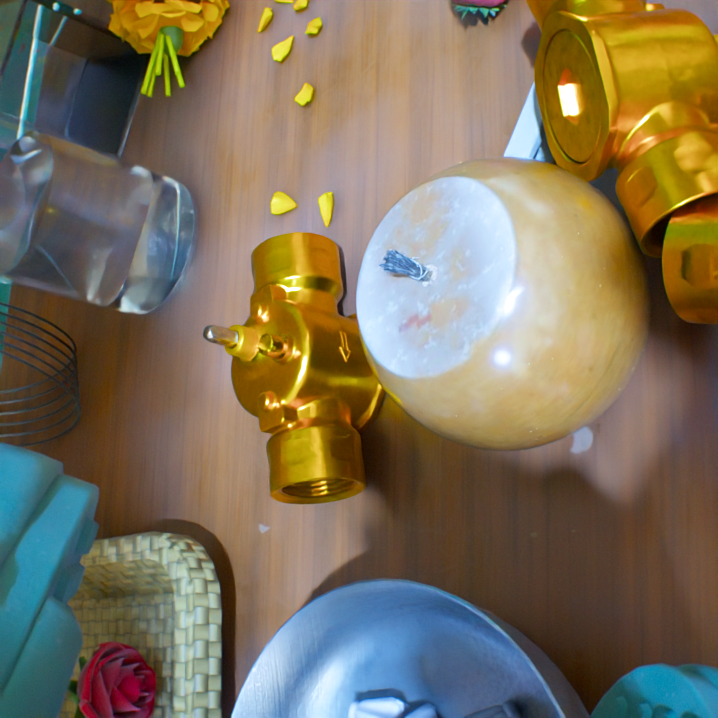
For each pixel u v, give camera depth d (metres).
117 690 0.385
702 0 0.294
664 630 0.263
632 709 0.087
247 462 0.401
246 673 0.377
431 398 0.257
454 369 0.248
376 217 0.378
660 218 0.245
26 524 0.067
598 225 0.250
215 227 0.451
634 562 0.274
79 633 0.060
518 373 0.244
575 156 0.274
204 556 0.377
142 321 0.478
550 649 0.287
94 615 0.454
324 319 0.346
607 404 0.264
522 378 0.245
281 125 0.432
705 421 0.268
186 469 0.429
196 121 0.482
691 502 0.266
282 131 0.431
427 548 0.328
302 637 0.306
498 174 0.256
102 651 0.392
